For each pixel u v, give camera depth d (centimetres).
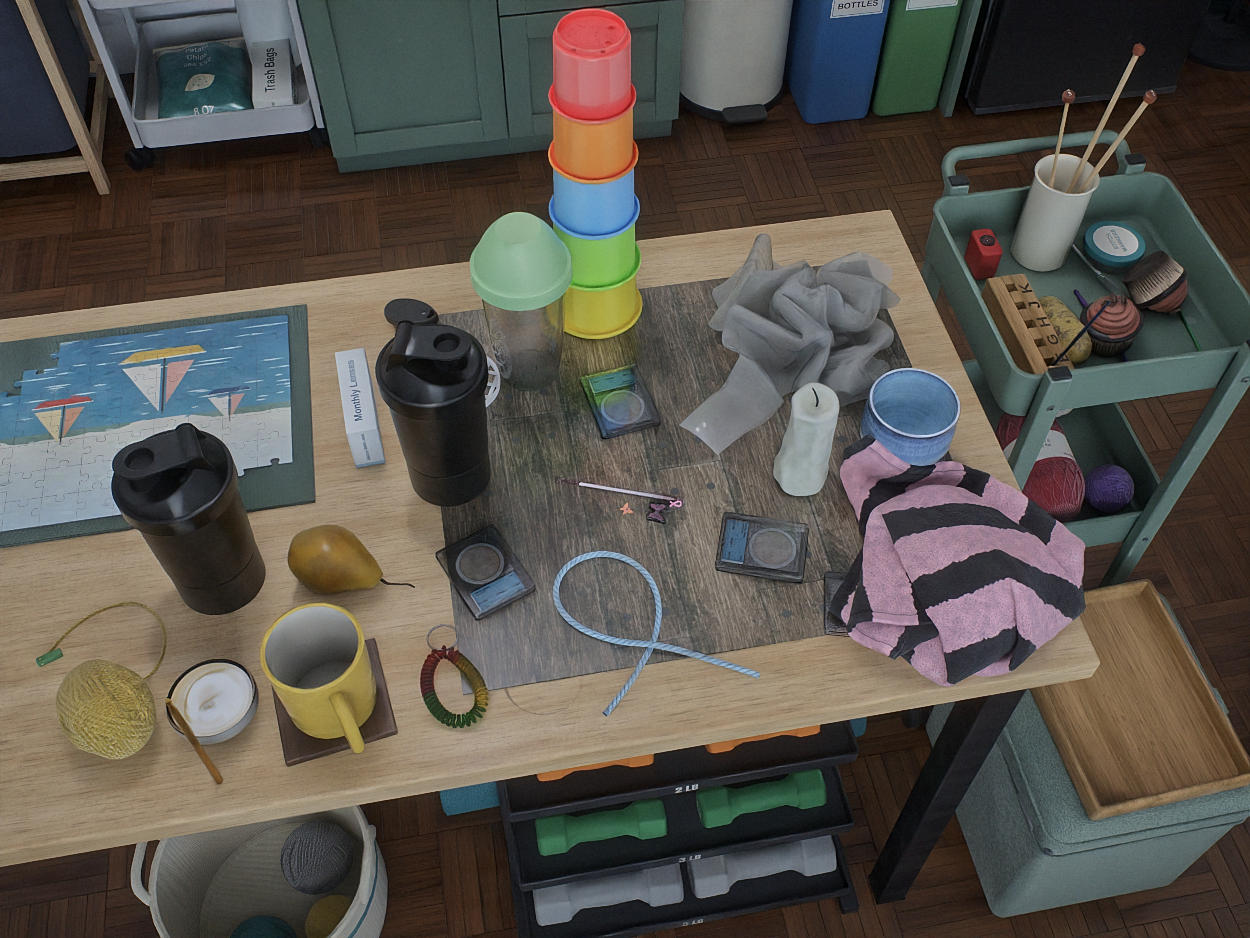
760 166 263.2
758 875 164.9
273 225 250.9
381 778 103.0
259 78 253.8
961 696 110.1
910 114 274.1
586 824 155.7
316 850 163.7
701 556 116.1
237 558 107.5
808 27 258.6
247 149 265.1
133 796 101.9
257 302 135.8
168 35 271.5
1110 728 146.1
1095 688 149.3
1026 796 146.4
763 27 254.7
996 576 108.4
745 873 164.3
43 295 238.6
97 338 131.4
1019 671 109.5
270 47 260.2
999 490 118.6
